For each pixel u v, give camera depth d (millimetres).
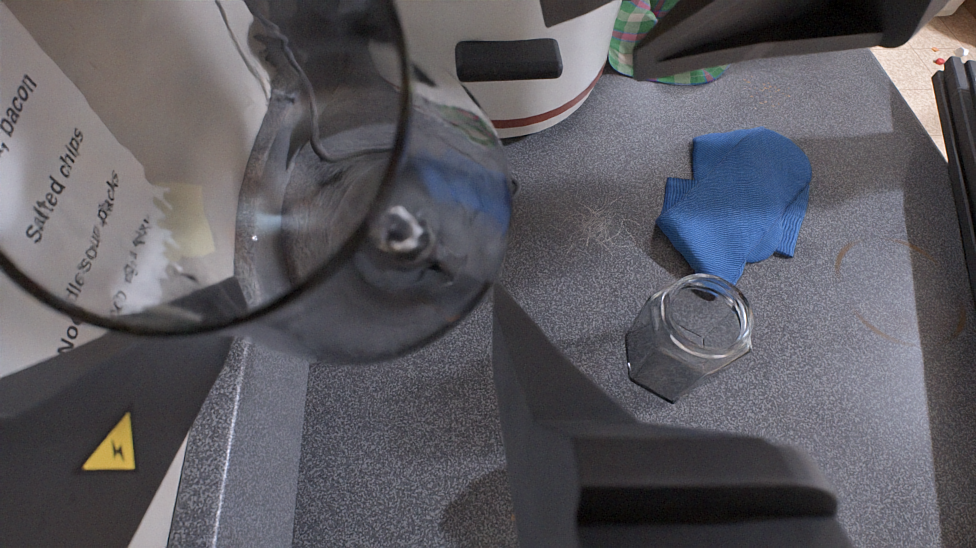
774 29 139
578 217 434
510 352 93
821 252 424
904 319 394
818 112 509
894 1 133
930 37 2086
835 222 440
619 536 50
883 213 446
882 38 142
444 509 319
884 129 500
